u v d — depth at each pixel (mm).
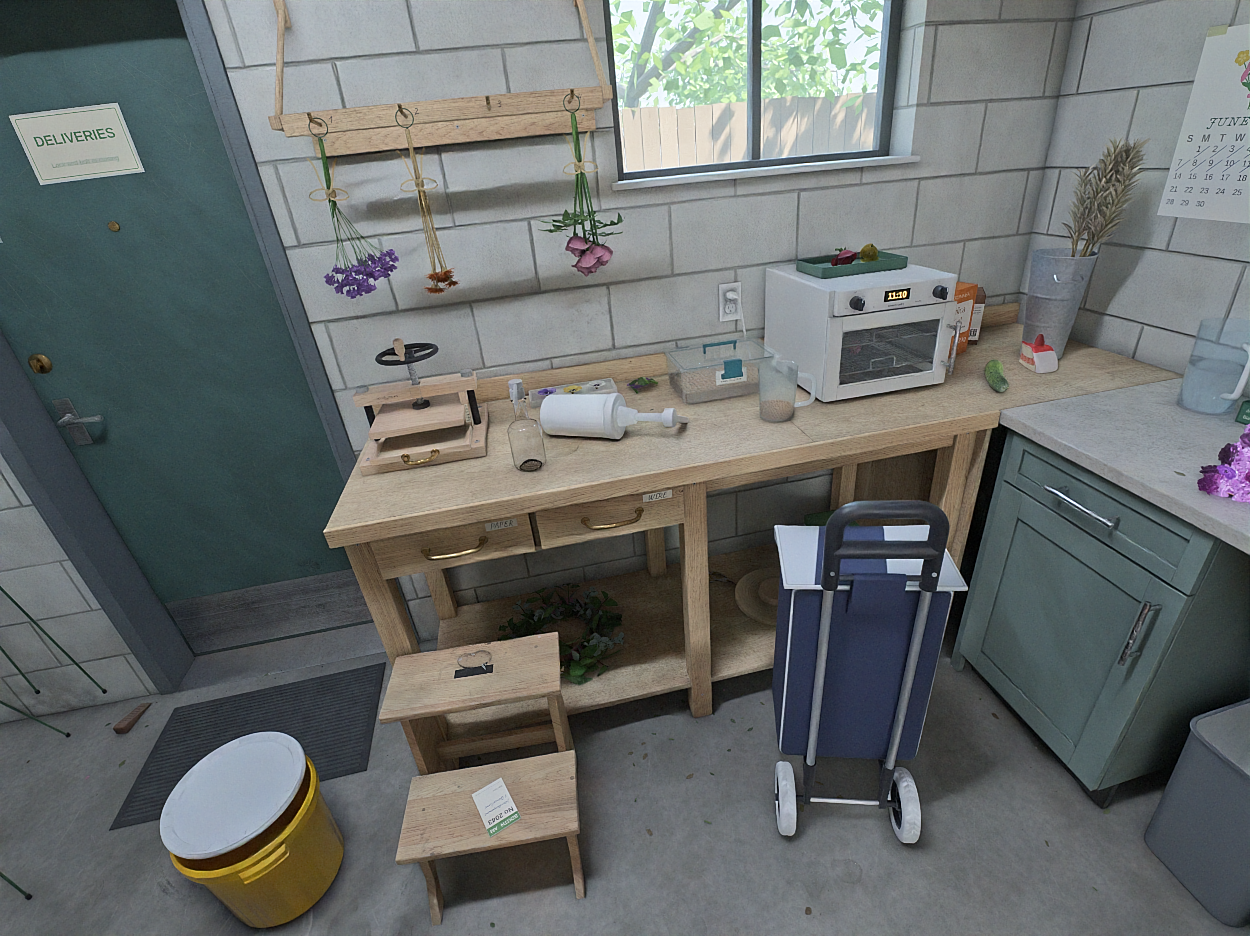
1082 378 1553
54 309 1560
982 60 1631
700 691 1709
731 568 2145
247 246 1595
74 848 1530
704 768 1613
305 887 1331
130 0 1313
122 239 1523
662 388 1745
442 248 1568
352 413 1717
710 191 1645
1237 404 1342
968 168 1767
